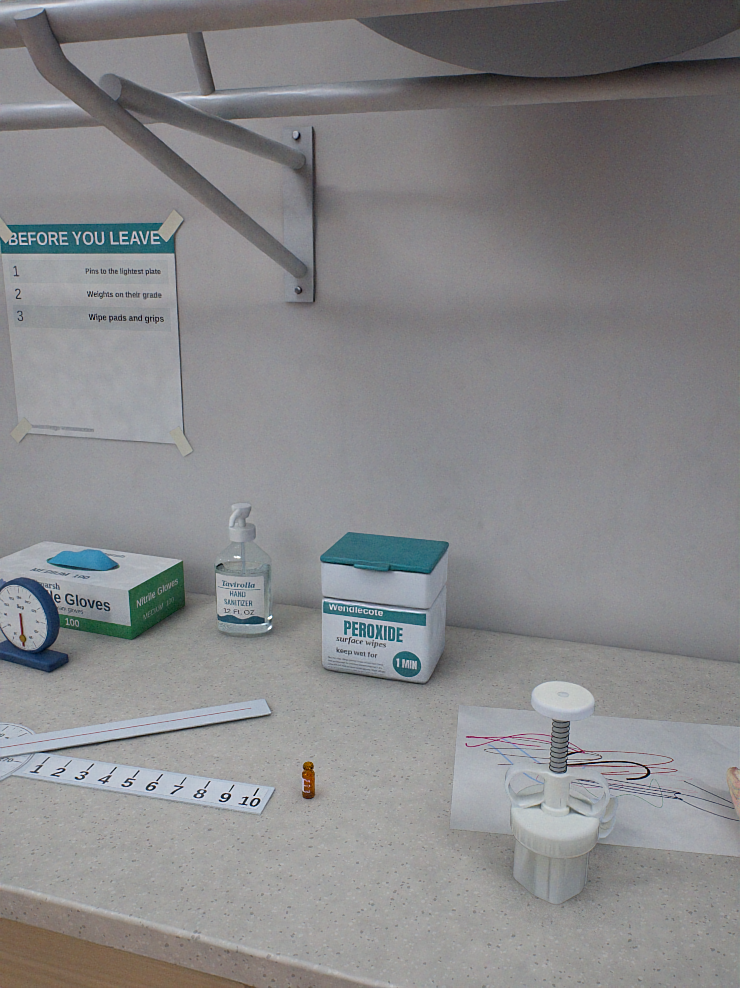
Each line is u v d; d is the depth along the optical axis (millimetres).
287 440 1111
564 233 947
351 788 738
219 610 1050
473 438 1035
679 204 905
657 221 915
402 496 1082
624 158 910
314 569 1146
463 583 1086
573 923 584
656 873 635
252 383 1106
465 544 1072
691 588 1000
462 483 1054
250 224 879
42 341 1185
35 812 700
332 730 834
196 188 772
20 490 1263
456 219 978
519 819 602
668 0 519
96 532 1240
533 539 1044
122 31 553
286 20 522
